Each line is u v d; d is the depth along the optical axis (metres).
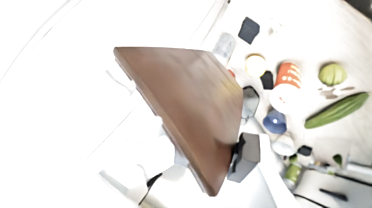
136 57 0.051
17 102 0.673
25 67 0.737
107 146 0.455
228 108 0.054
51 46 0.713
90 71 0.582
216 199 0.275
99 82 0.554
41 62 0.698
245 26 0.162
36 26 0.785
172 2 0.580
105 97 0.527
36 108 0.613
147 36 0.556
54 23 0.767
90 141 0.492
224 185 0.286
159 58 0.057
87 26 0.676
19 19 0.645
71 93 0.577
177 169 0.375
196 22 0.510
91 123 0.512
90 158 0.459
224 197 0.262
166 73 0.051
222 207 0.244
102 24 0.650
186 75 0.057
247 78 0.267
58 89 0.604
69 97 0.574
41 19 0.777
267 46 0.135
